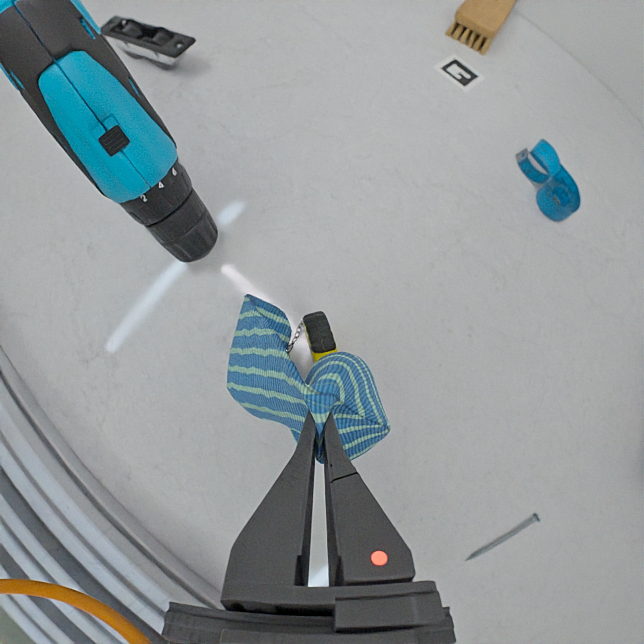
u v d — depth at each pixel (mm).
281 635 56
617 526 216
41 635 152
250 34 263
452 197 246
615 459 224
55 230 232
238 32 263
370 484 218
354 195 242
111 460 213
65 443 209
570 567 211
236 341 202
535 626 202
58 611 167
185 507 211
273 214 239
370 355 229
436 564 211
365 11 273
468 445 223
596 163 261
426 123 254
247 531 84
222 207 238
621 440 226
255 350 181
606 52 248
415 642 53
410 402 226
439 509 217
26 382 216
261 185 241
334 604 64
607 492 220
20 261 228
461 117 257
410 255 238
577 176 257
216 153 244
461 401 227
